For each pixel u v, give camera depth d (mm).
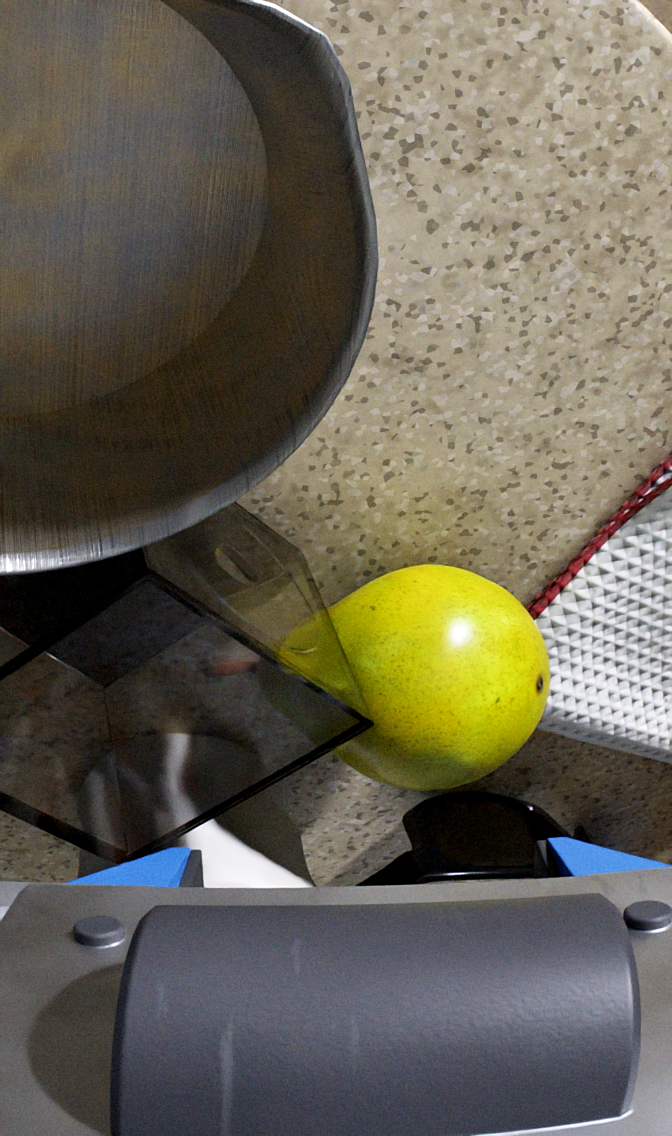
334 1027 91
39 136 250
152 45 241
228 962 99
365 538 330
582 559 339
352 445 311
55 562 241
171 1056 92
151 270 272
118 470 261
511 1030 88
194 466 248
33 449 278
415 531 330
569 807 420
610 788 416
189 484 245
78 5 234
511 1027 88
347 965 97
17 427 287
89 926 133
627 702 374
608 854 174
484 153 266
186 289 275
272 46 202
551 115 262
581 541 340
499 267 284
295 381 236
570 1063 85
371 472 317
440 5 244
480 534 334
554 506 331
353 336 218
